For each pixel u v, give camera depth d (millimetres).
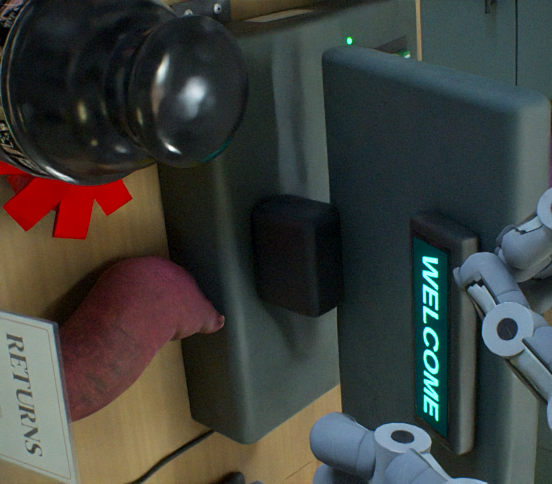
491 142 488
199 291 688
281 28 676
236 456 849
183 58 361
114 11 380
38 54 380
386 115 578
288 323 753
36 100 384
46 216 640
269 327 735
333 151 655
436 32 2153
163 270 668
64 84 374
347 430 240
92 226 672
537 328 293
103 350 619
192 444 794
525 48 2003
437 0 2120
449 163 529
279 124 693
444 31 2137
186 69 363
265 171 693
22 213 587
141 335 633
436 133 533
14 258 629
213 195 668
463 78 519
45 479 690
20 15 386
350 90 611
